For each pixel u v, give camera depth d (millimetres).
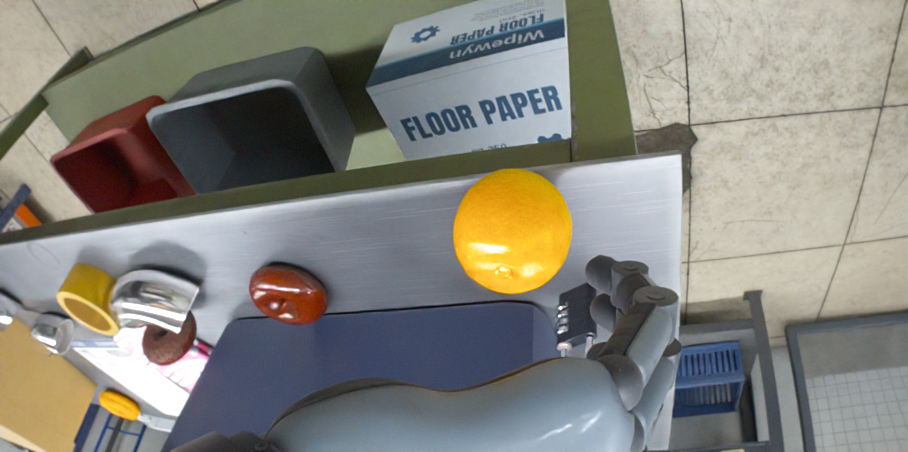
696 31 1169
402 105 915
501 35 844
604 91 441
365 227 464
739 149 1393
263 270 516
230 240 514
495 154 436
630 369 148
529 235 332
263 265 536
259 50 1133
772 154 1379
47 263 647
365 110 1217
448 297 522
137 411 1053
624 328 168
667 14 1155
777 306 1878
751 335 1771
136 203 1477
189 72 1204
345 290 544
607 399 140
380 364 503
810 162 1366
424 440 119
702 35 1173
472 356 473
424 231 455
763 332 1707
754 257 1700
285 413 123
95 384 1041
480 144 951
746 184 1478
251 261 535
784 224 1563
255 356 570
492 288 362
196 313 650
